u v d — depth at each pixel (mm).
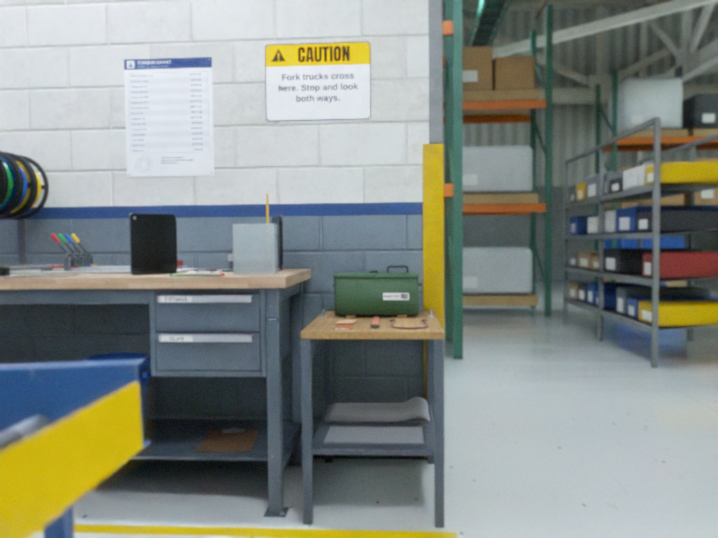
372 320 2774
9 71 3281
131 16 3225
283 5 3172
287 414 3265
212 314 2573
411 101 3151
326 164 3194
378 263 3199
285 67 3183
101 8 3234
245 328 2566
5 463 957
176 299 2544
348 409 3026
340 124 3184
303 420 2476
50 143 3284
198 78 3215
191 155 3235
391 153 3169
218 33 3200
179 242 3262
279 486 2581
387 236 3190
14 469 978
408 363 3212
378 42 3149
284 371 3256
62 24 3251
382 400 3229
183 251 3265
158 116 3237
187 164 3239
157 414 3315
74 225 3295
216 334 2571
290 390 3258
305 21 3168
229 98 3211
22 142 3293
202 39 3207
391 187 3177
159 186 3256
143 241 2666
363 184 3190
